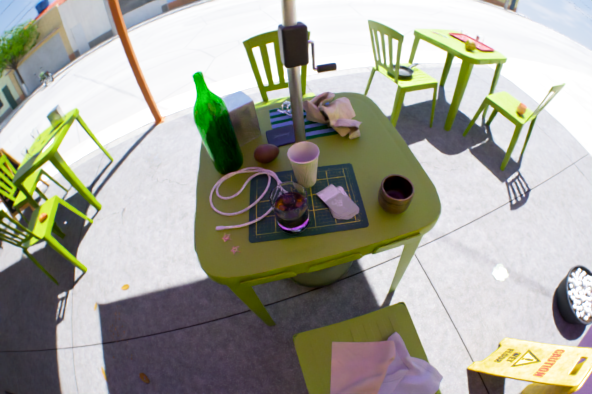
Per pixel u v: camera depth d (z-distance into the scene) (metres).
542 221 1.471
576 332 0.966
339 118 0.814
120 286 1.112
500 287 1.204
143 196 1.525
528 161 1.851
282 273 0.555
